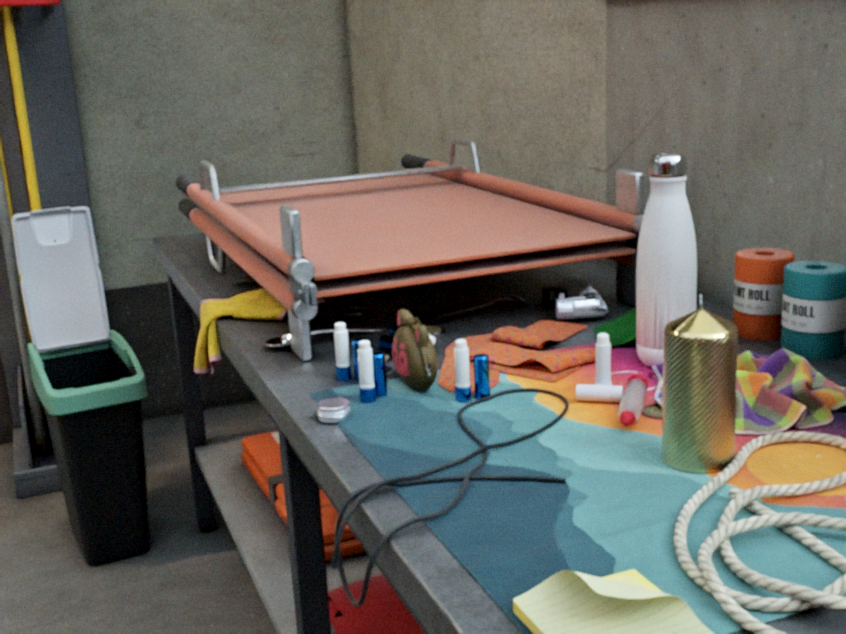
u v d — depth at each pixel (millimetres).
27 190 2775
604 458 1002
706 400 937
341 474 998
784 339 1282
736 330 939
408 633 1515
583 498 920
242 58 3032
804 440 1012
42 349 2411
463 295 1646
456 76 2406
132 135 2968
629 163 1771
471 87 2336
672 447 965
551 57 1973
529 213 1684
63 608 2123
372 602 1591
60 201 2910
